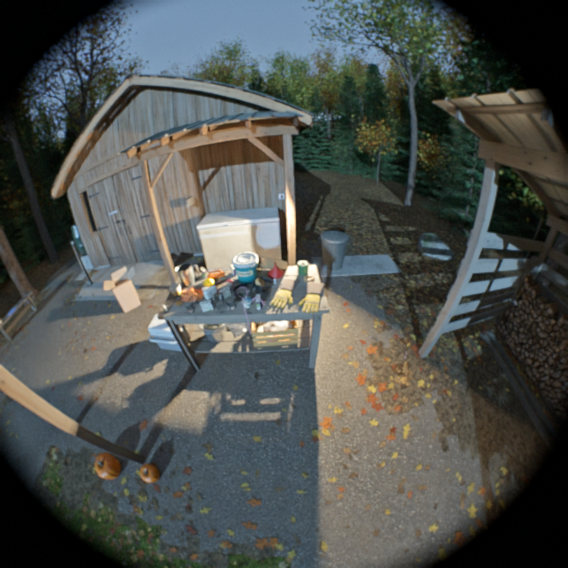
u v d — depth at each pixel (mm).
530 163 401
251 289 1672
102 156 2554
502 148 556
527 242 1055
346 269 3268
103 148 2463
